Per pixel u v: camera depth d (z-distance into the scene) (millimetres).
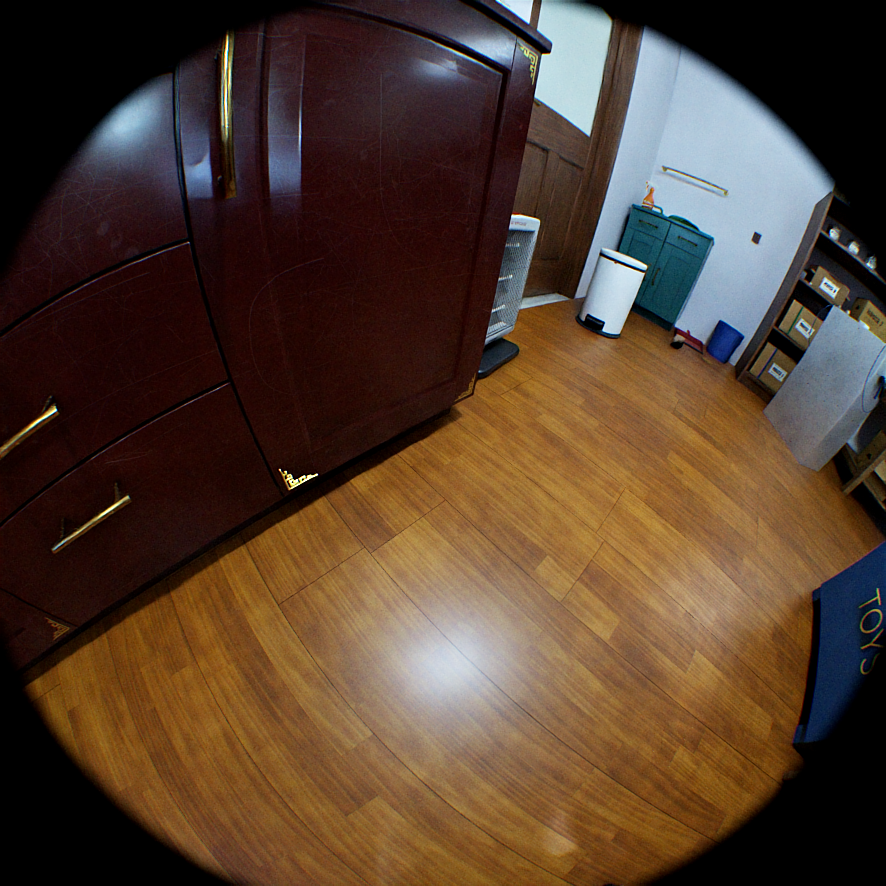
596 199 1276
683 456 830
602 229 1479
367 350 434
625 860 153
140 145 85
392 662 411
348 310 365
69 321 127
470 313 538
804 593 486
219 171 152
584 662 426
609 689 390
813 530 662
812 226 647
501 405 868
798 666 341
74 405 166
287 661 383
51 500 171
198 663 340
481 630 461
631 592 518
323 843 189
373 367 464
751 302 1390
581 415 889
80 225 90
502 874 169
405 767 299
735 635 435
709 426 992
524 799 266
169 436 277
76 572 223
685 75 614
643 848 163
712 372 1450
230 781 224
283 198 216
